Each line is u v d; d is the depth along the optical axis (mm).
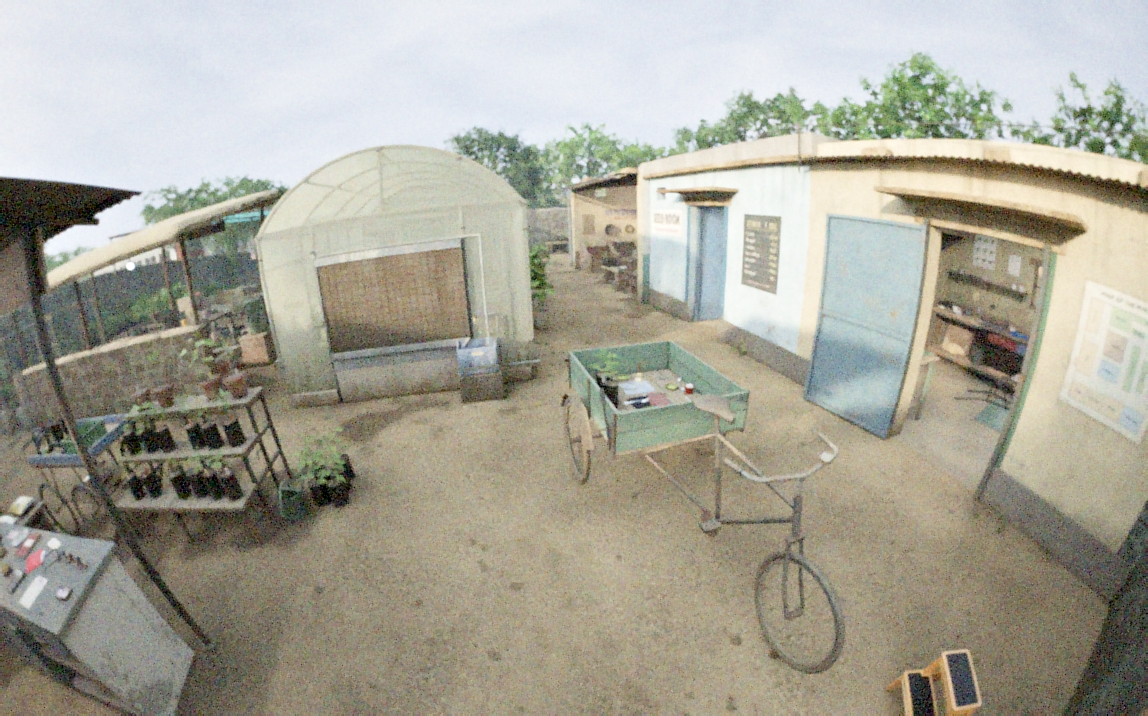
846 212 3353
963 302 4611
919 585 1660
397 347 4314
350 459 3319
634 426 2330
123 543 1828
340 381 4310
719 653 1609
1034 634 941
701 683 1466
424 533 2506
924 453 2865
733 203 5194
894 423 3131
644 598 1999
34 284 626
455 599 2008
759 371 4894
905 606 1562
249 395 2514
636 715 1352
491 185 4022
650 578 2133
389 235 3944
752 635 1672
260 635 1551
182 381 3771
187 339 3643
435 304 4287
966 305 4560
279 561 2111
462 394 4306
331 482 2676
